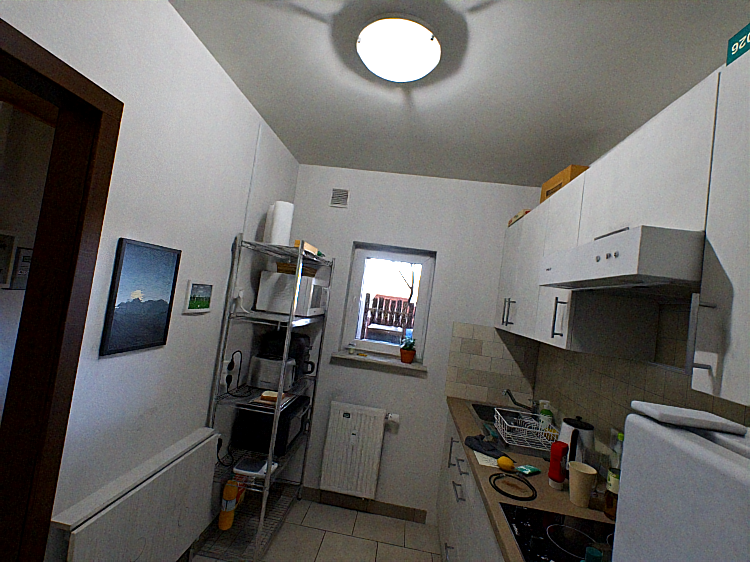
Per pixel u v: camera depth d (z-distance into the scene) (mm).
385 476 2495
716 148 760
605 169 1221
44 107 2299
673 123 906
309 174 2689
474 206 2552
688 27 1056
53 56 879
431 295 2560
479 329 2495
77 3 934
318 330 2607
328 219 2652
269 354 2222
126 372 1267
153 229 1306
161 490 1399
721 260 711
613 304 1335
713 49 1123
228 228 1818
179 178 1408
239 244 1868
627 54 1192
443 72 1413
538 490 1307
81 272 1029
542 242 1741
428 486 2463
